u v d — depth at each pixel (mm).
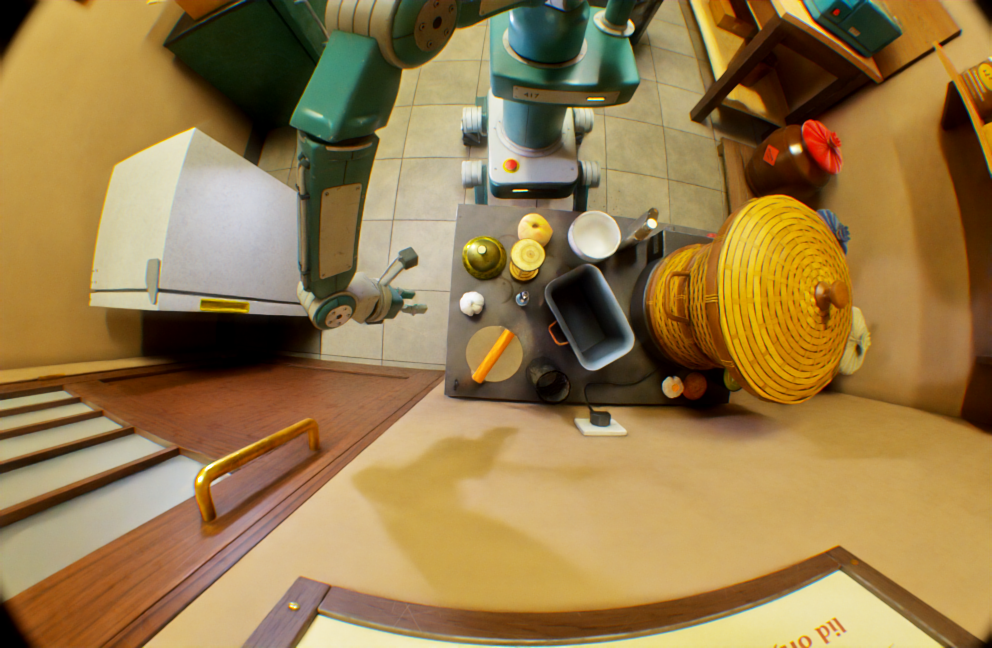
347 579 188
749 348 399
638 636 132
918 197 529
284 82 960
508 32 476
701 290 498
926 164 448
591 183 967
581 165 945
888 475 267
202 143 533
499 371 834
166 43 479
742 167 1274
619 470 435
